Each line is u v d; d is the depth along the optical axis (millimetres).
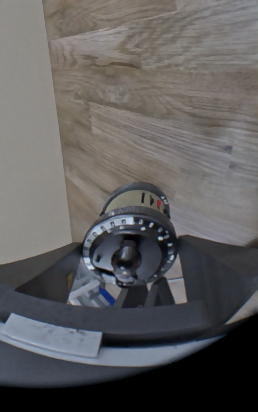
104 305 1316
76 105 438
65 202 524
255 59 115
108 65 330
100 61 349
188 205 167
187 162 184
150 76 249
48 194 503
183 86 199
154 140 240
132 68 280
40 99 519
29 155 492
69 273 58
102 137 357
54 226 499
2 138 468
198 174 165
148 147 250
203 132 169
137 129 273
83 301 662
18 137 485
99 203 367
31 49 520
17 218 453
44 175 504
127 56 287
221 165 139
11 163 469
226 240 95
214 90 160
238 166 118
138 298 51
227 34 143
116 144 319
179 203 182
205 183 153
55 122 532
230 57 142
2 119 473
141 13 253
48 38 534
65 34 451
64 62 470
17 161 477
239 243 77
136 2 258
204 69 172
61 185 523
